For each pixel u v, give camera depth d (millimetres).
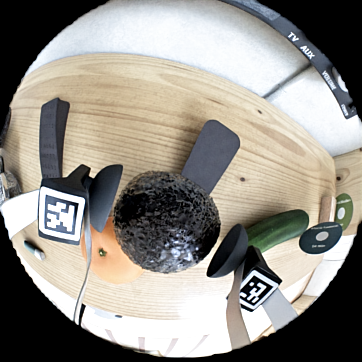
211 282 163
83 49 173
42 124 114
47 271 99
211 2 84
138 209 71
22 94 107
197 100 195
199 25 142
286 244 206
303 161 248
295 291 868
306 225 154
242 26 121
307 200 238
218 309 157
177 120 183
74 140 146
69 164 141
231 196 187
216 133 160
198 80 202
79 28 99
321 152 293
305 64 131
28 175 118
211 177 162
